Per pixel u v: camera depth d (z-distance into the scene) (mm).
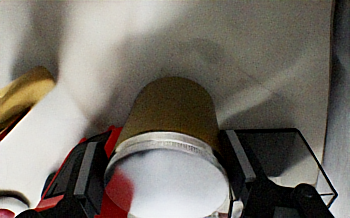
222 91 182
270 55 162
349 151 189
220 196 119
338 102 193
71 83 184
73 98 193
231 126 203
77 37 161
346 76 169
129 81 181
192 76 175
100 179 117
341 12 155
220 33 155
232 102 188
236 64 168
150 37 159
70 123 210
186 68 172
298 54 160
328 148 237
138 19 152
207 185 114
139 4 146
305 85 175
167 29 155
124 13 150
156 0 144
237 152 113
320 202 86
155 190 119
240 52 162
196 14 148
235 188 113
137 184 116
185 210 129
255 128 203
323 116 191
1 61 174
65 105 198
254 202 89
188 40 159
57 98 194
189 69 172
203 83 178
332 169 235
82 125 211
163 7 147
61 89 188
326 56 159
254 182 97
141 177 113
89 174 104
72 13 150
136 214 134
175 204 125
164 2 145
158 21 152
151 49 164
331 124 218
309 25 147
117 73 177
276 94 181
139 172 111
